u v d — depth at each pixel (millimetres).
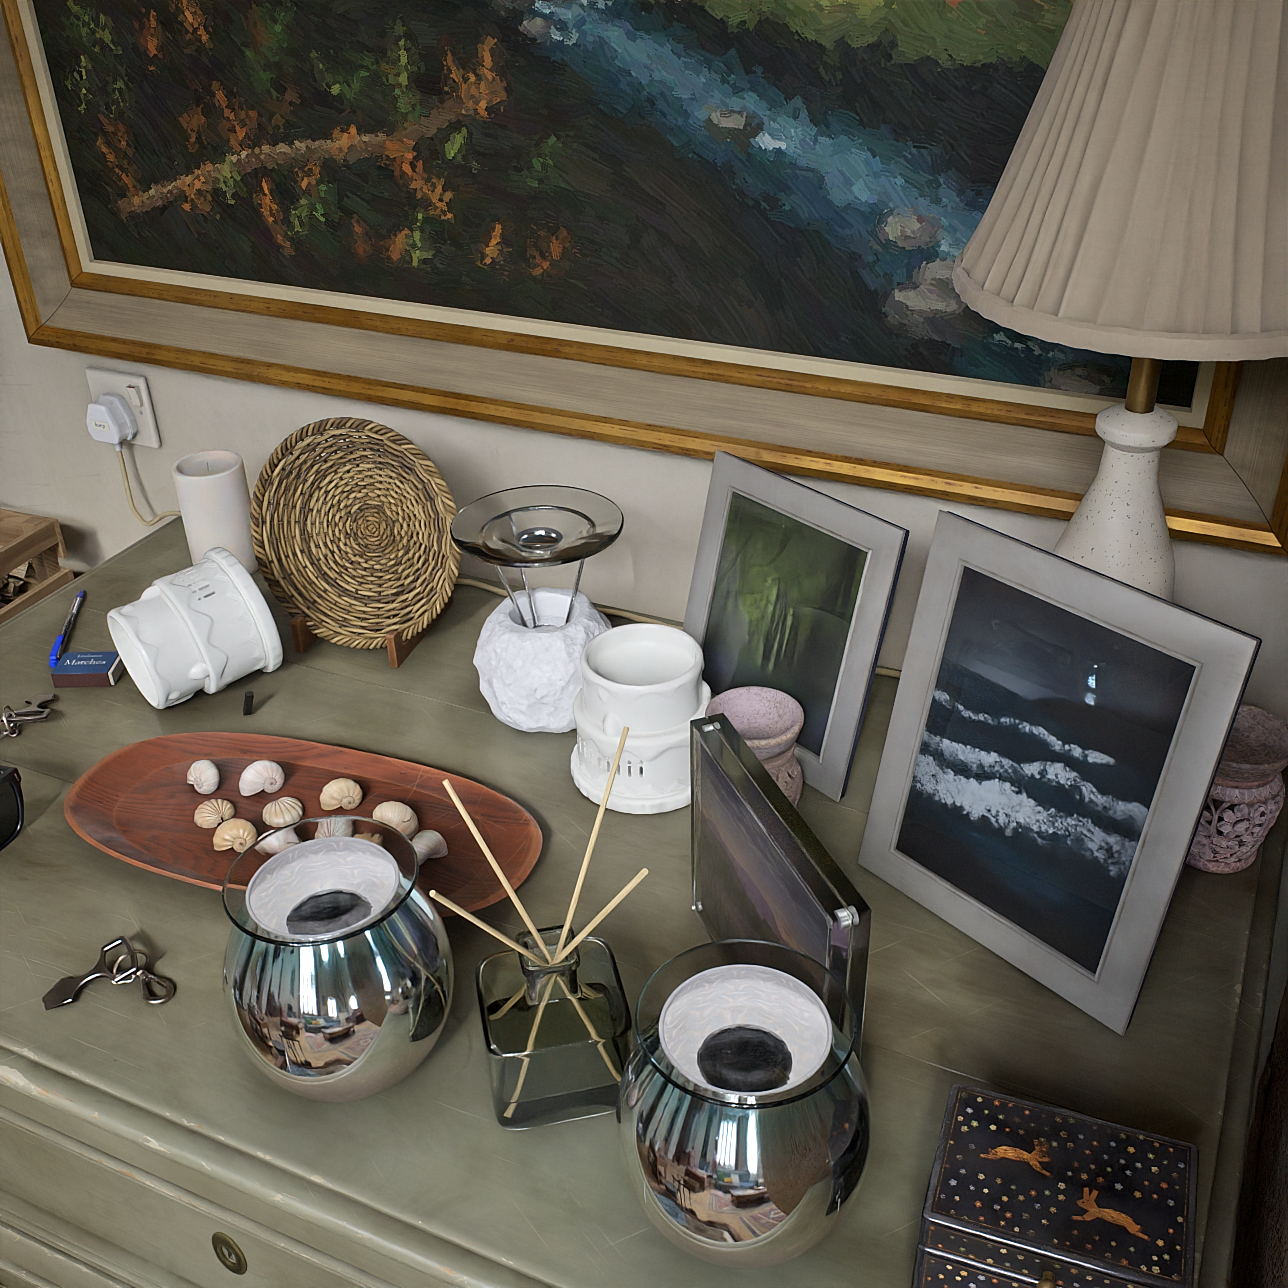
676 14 1065
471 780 1104
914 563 1234
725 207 1125
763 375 1169
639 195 1153
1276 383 994
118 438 1551
